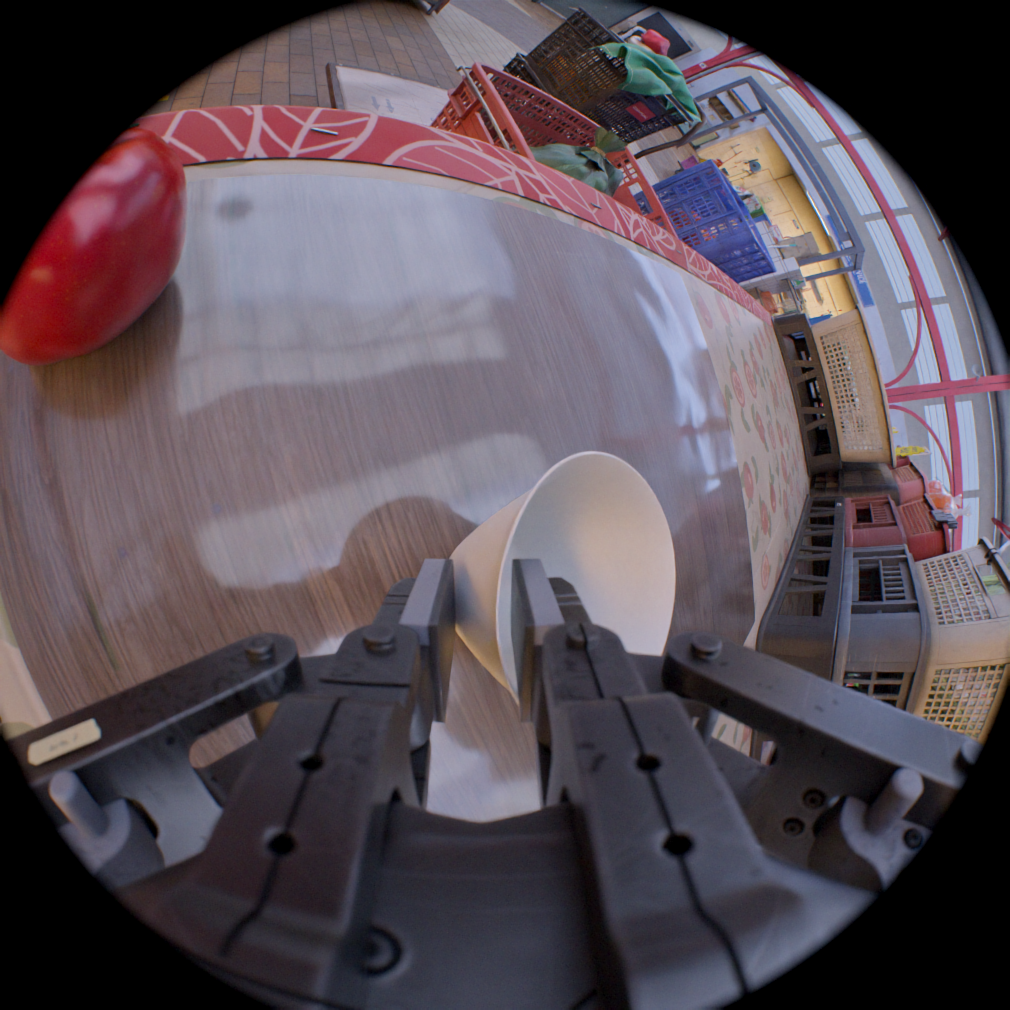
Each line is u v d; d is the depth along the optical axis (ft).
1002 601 0.502
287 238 0.313
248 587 0.295
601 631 0.199
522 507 0.261
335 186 0.342
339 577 0.349
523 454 0.502
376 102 2.535
